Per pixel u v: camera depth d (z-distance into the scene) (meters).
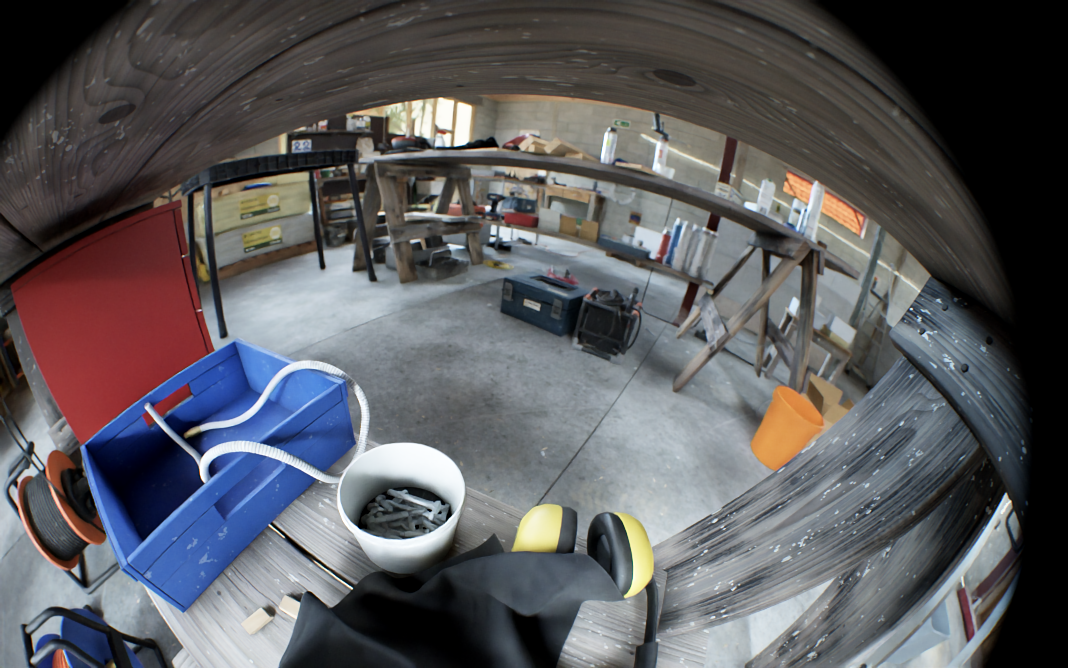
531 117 4.326
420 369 1.274
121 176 0.181
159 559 0.223
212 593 0.293
